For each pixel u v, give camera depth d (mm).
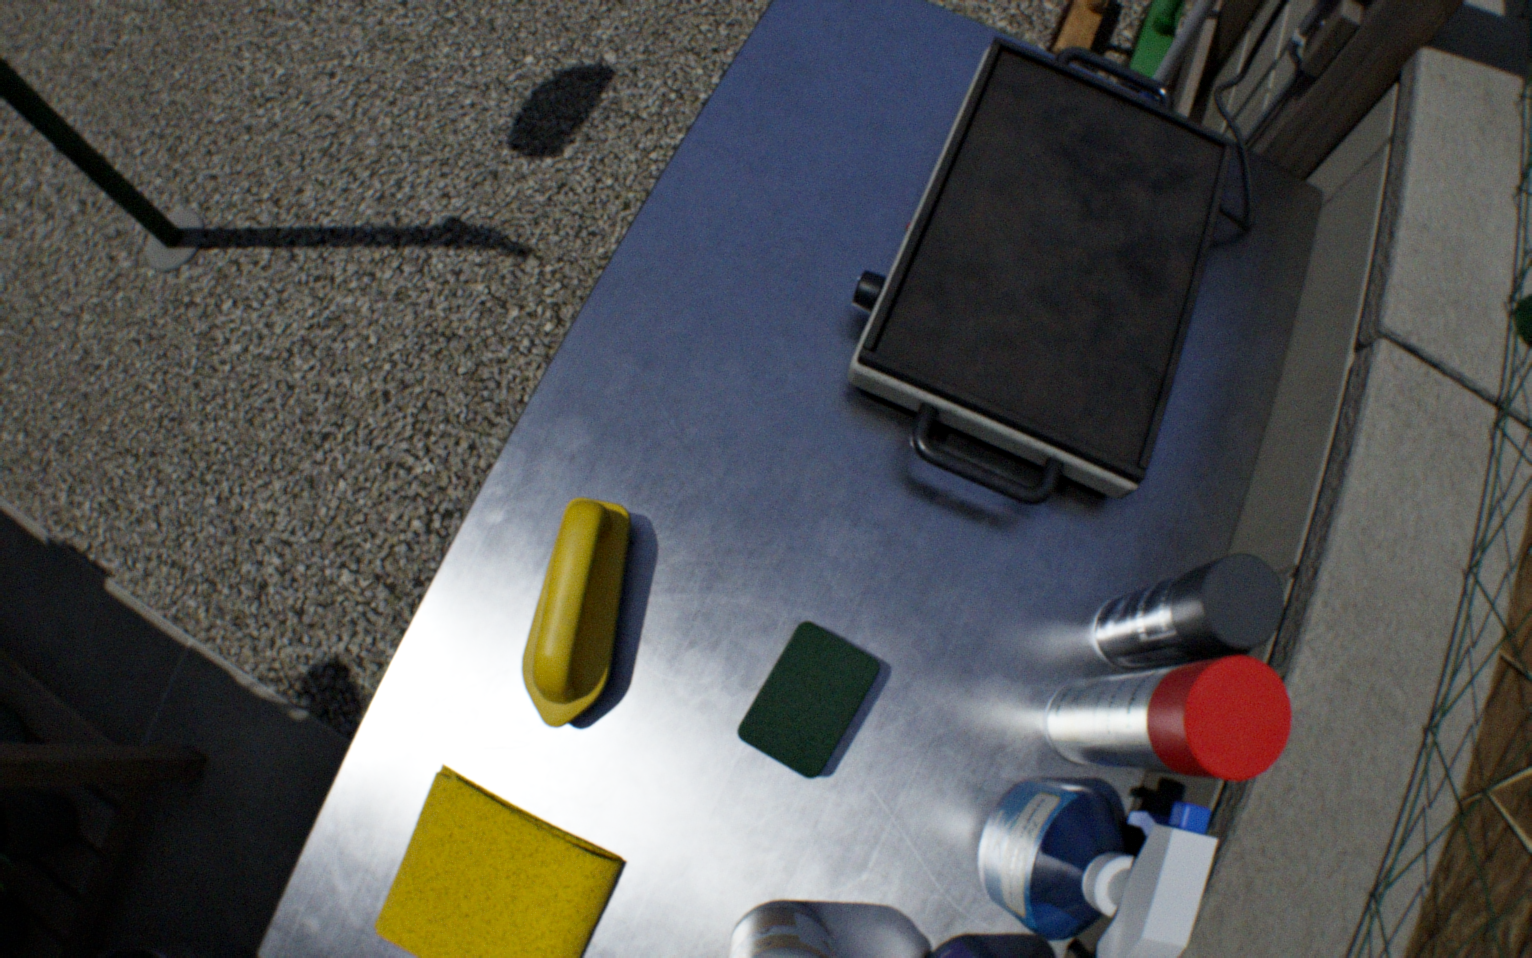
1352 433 561
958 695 679
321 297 1700
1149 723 481
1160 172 714
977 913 642
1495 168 606
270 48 1846
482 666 680
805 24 814
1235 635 501
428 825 644
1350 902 482
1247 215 770
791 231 763
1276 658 544
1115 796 662
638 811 657
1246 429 729
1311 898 483
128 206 1543
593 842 652
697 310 746
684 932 637
